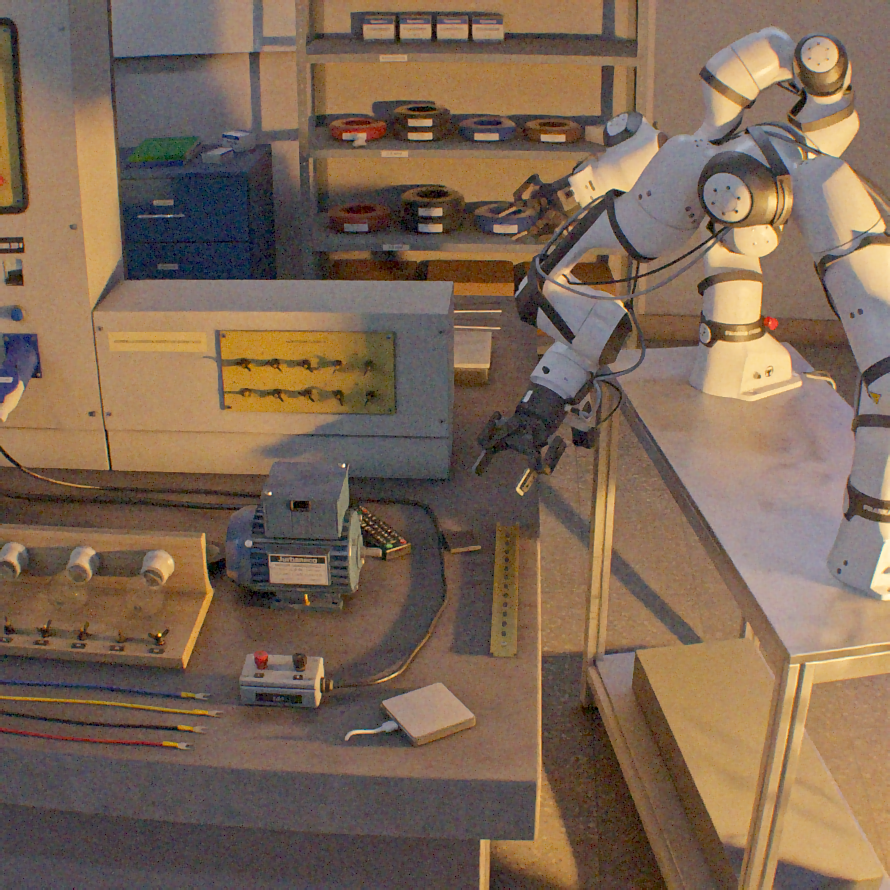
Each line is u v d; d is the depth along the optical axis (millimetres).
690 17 4669
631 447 4299
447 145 4576
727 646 2805
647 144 2336
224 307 2126
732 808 2314
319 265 5146
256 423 2188
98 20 2062
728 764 2434
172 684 1678
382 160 4961
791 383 2498
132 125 4942
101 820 1667
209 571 1935
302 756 1548
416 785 1517
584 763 2833
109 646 1719
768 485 2128
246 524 1833
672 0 4647
